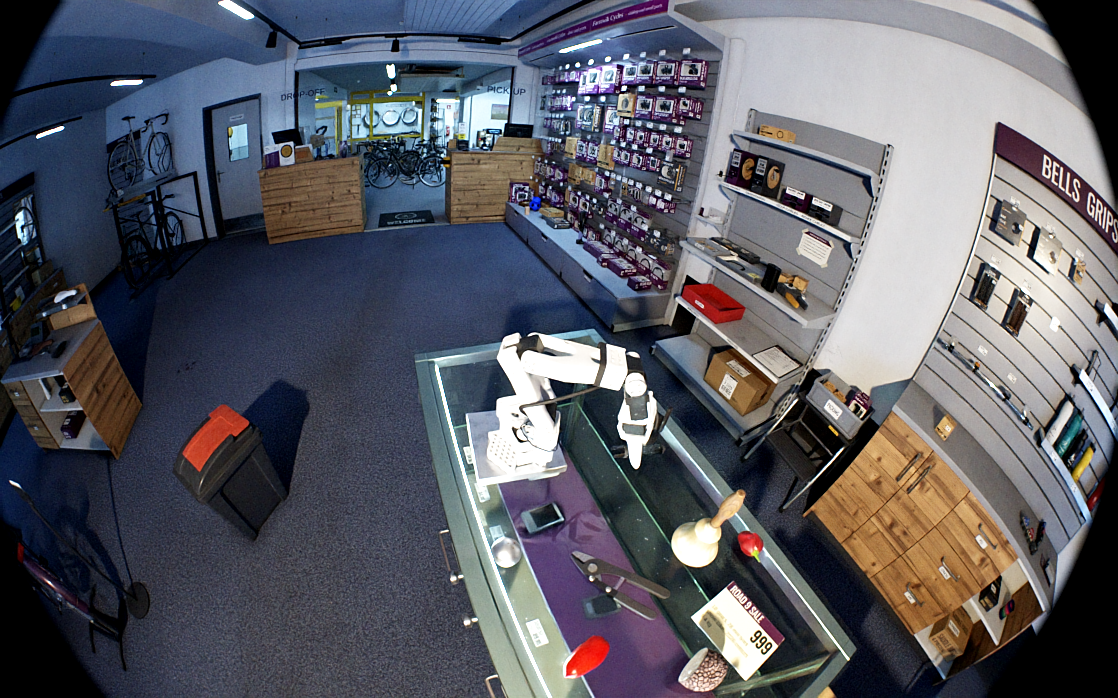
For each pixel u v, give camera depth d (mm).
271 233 3777
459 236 4422
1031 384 435
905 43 730
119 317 1989
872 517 1005
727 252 1983
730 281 2297
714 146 2229
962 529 532
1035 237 378
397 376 2125
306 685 588
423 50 3945
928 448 796
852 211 1371
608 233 3378
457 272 3495
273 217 3691
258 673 534
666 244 2603
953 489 637
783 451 1532
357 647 803
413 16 2528
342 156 3716
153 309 2247
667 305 2920
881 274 1290
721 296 2340
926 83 732
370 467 1533
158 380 1566
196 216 3455
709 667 257
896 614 714
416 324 2641
